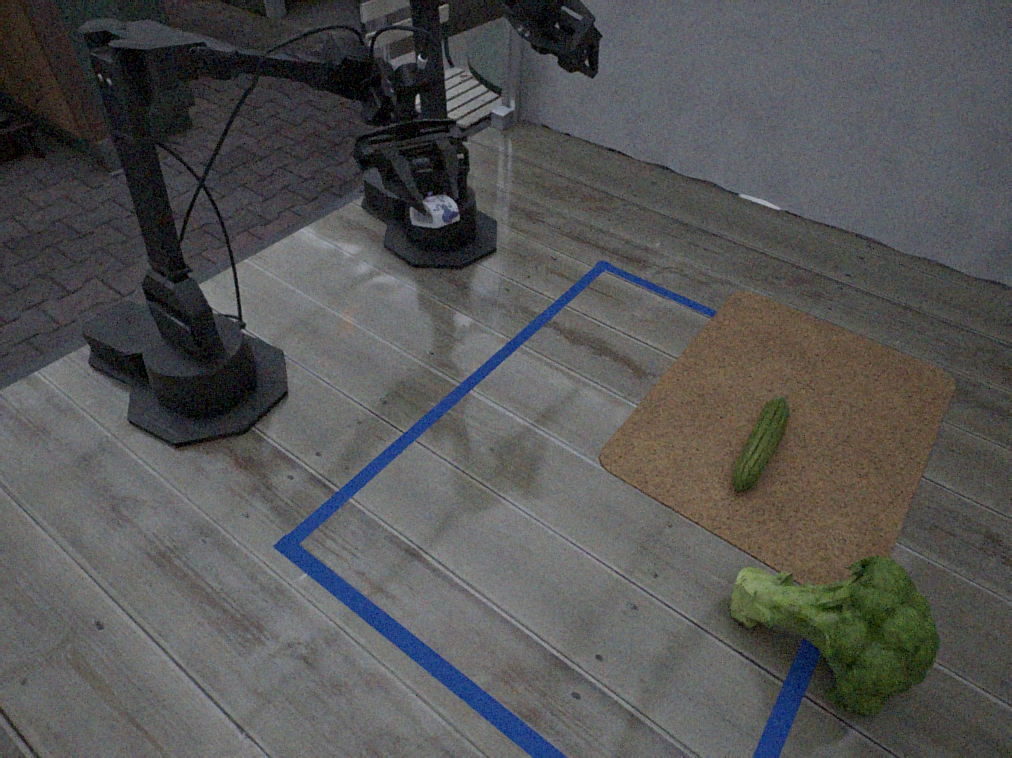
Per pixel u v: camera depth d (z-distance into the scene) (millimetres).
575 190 1324
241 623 683
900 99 1081
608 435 876
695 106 1287
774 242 1214
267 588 710
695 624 698
